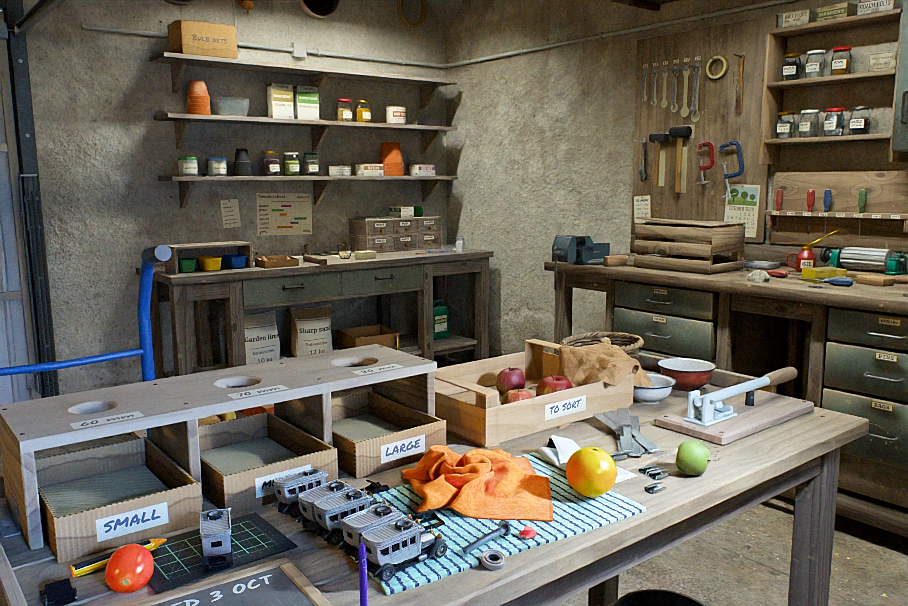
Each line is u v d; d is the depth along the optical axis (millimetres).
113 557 877
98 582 911
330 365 1345
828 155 3254
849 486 2699
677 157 3745
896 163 3048
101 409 1136
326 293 4216
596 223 4305
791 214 3320
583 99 4283
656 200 3929
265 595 867
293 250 4669
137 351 1590
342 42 4703
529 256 4760
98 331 4022
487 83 4895
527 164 4688
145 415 1064
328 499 1018
